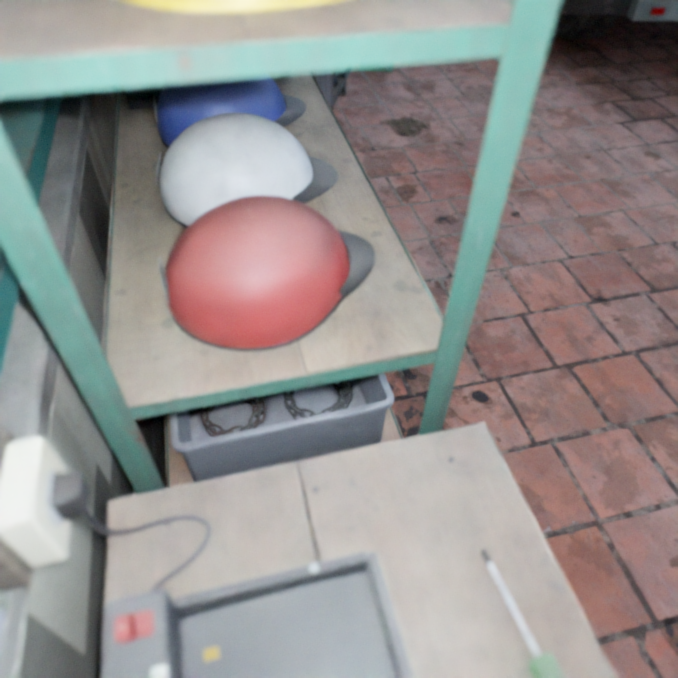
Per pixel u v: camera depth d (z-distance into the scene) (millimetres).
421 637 560
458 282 641
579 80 3672
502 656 549
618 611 1378
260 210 695
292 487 672
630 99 3483
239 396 700
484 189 551
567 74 3739
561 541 1500
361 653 534
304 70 427
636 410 1808
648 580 1432
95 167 1178
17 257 478
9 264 627
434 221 2528
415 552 620
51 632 566
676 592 1412
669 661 1304
